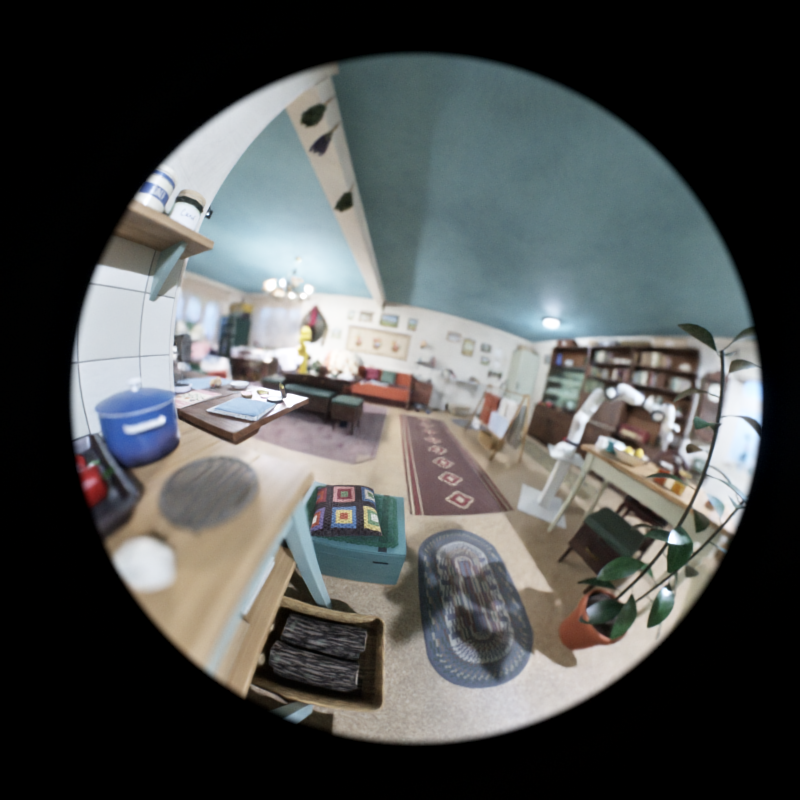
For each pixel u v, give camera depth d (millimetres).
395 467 1636
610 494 1344
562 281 1394
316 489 707
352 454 1674
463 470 1784
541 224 815
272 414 471
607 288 1078
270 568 227
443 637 337
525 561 720
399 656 252
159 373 173
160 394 128
